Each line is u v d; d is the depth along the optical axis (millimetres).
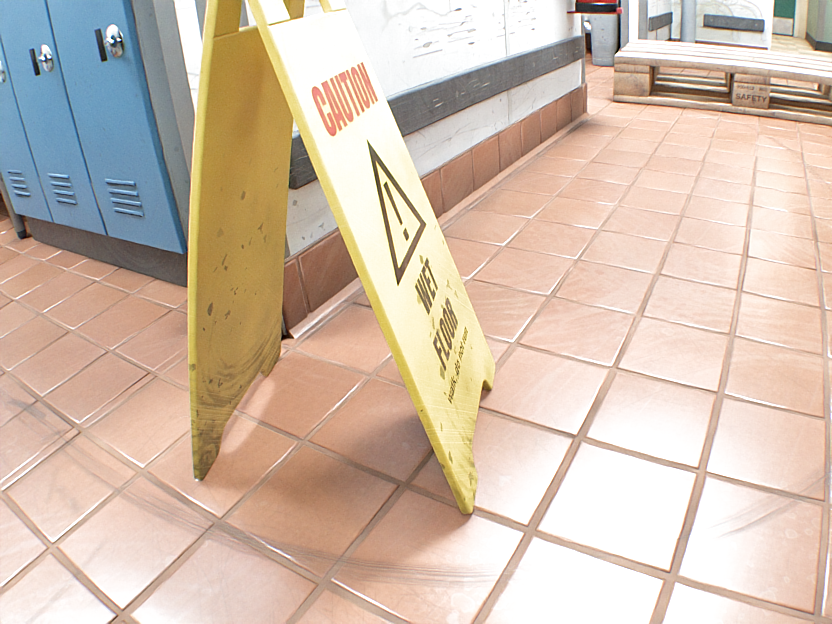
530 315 986
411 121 1146
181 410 834
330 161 486
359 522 640
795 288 988
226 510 663
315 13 873
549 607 525
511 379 843
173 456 748
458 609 533
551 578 555
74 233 1375
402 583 565
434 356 625
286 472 715
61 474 720
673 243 1187
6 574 567
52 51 1000
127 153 1016
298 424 793
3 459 746
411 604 542
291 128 694
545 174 1615
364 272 513
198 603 550
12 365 972
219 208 560
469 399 709
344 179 505
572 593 536
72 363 964
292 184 906
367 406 817
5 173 1406
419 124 1174
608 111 2271
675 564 548
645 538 581
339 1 583
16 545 607
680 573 537
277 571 585
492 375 836
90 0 865
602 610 514
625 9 3027
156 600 551
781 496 598
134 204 1079
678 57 2267
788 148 1766
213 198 540
